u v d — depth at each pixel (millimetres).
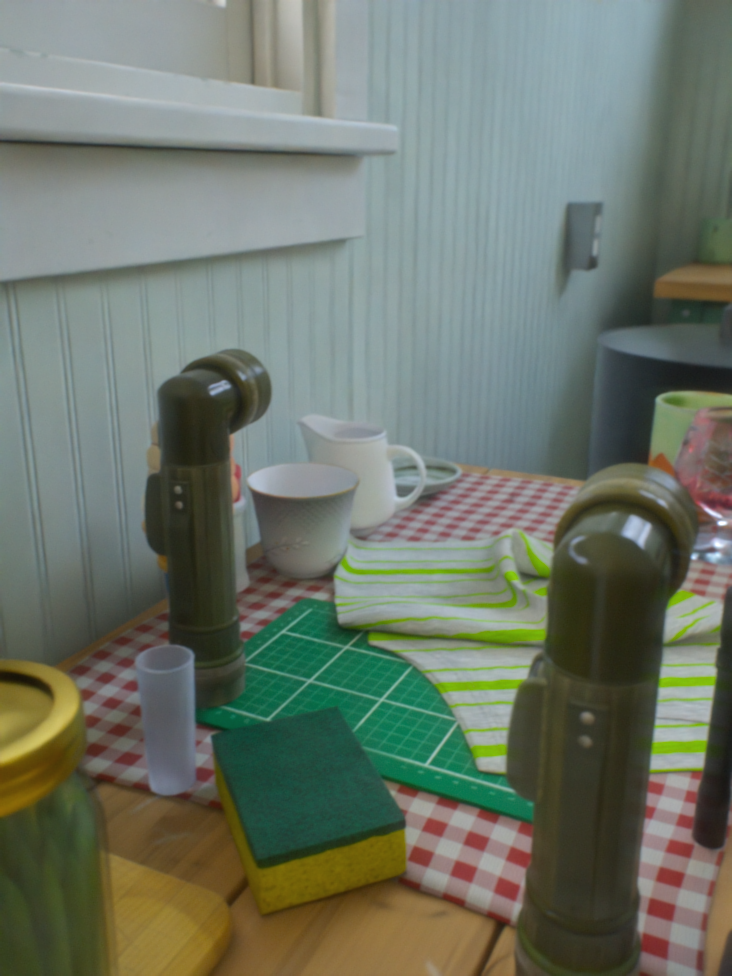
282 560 741
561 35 1482
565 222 1663
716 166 2374
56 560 648
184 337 738
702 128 2364
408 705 573
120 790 501
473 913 420
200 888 414
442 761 519
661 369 1111
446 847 457
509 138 1340
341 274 953
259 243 784
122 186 629
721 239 2117
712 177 2385
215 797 493
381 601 682
